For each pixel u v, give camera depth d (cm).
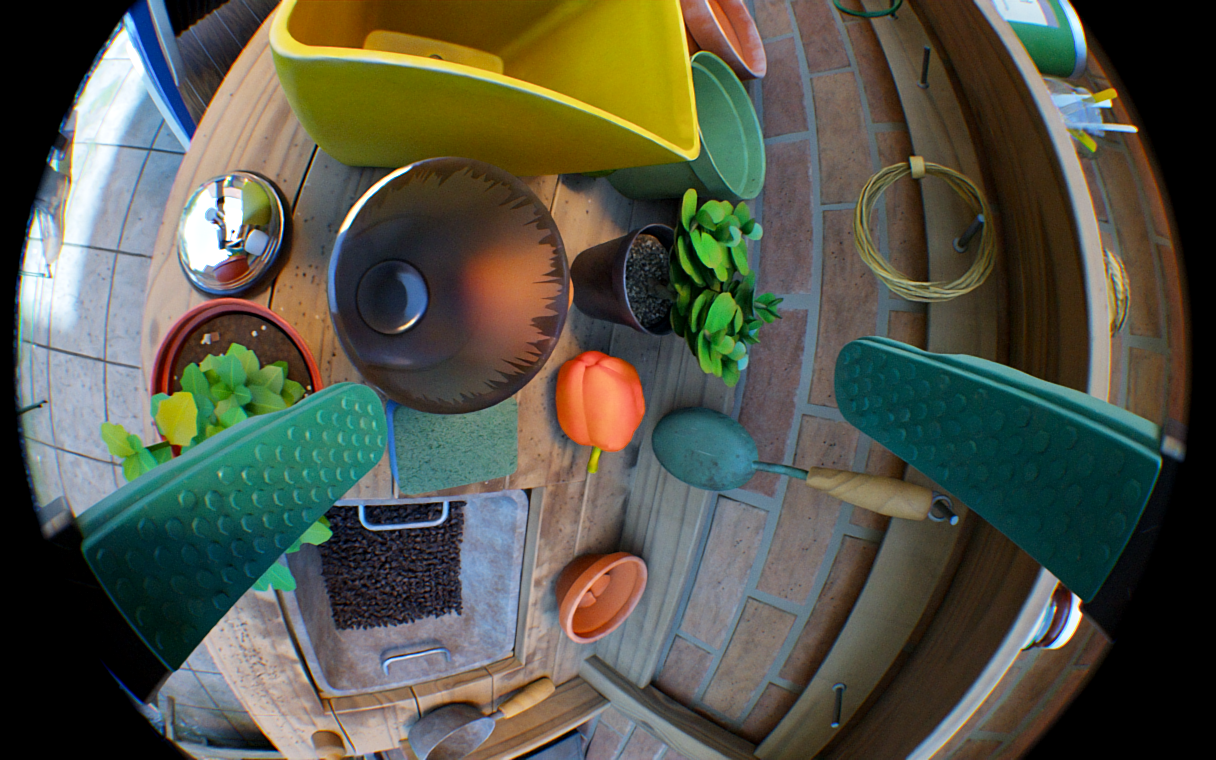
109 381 28.3
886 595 19.5
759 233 24.9
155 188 33.3
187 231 8.7
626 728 38.1
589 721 44.0
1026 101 6.3
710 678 32.3
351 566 28.1
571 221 31.4
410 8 14.6
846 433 28.8
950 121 18.0
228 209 10.1
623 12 16.5
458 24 17.8
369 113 8.9
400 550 32.5
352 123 9.4
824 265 32.2
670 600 35.4
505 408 25.4
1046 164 6.8
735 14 28.7
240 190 10.5
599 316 31.4
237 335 10.6
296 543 6.5
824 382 31.3
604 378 27.6
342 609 26.0
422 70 7.0
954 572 17.4
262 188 11.8
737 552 34.5
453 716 22.1
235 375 6.2
